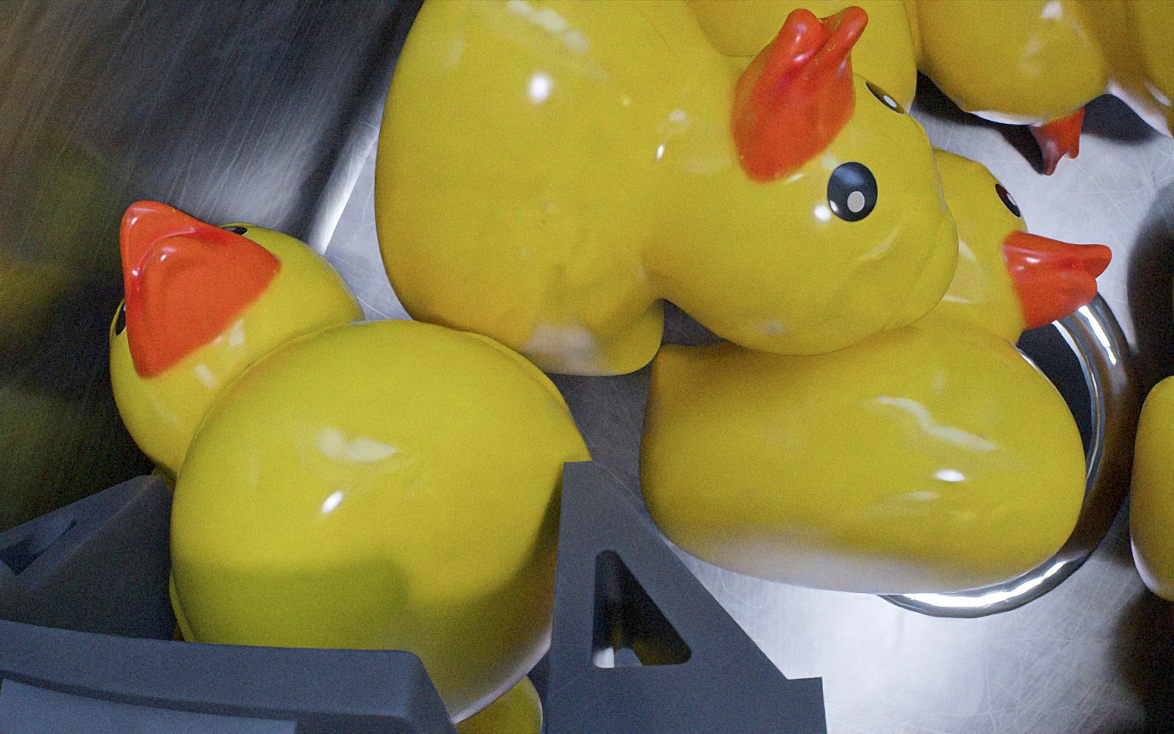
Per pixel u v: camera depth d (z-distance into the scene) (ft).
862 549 0.551
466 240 0.481
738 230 0.464
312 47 0.686
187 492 0.421
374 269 0.795
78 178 0.510
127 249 0.469
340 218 0.800
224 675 0.300
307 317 0.519
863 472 0.516
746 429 0.556
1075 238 0.730
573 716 0.367
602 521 0.439
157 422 0.504
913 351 0.531
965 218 0.593
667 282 0.514
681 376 0.633
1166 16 0.492
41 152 0.469
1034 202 0.735
